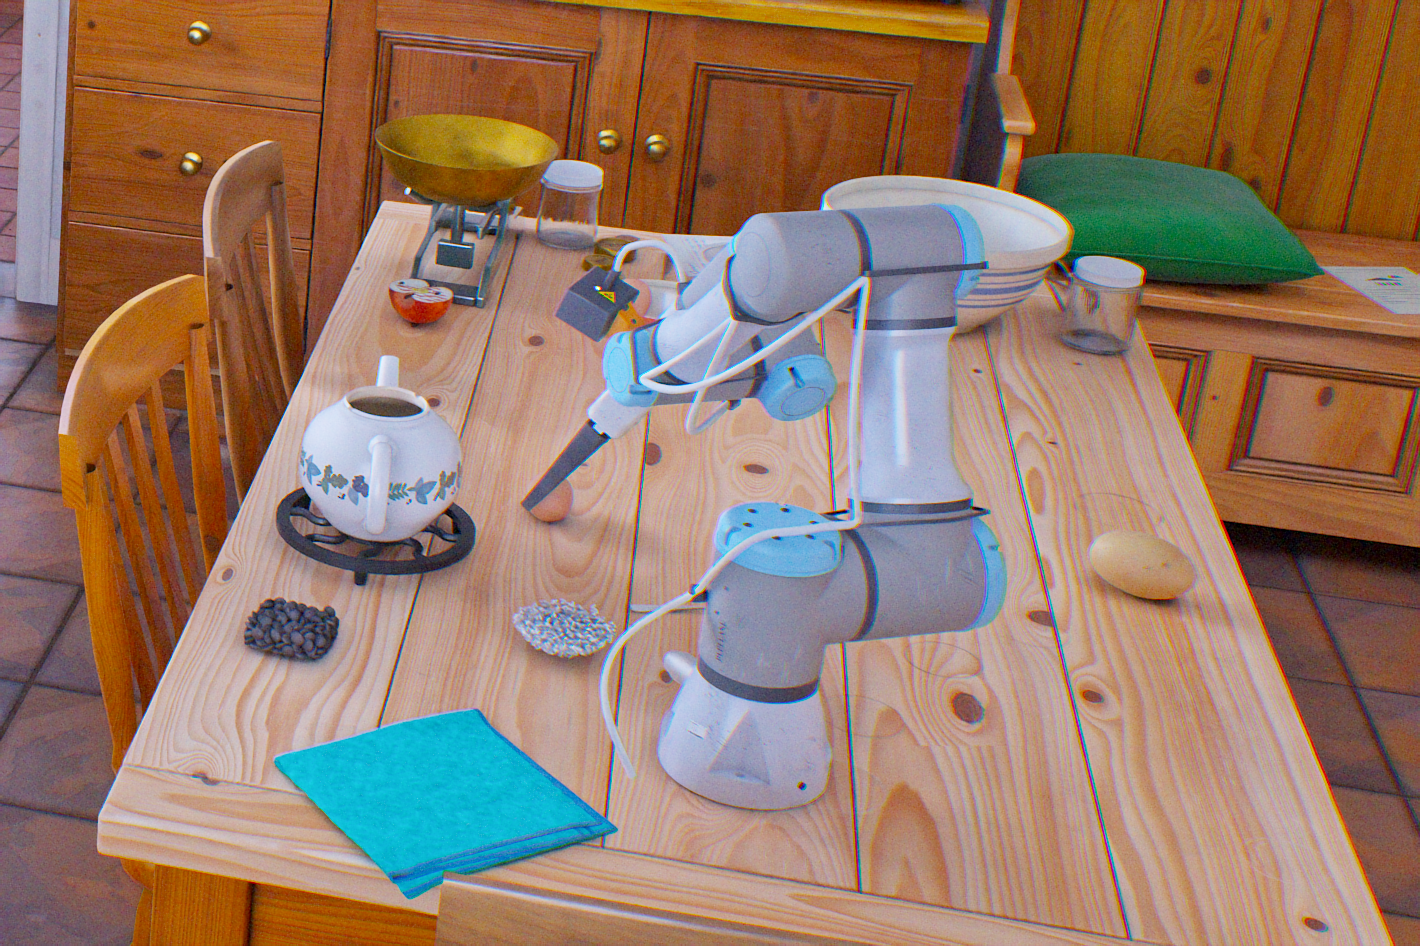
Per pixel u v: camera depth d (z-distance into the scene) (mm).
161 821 1779
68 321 4344
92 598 2184
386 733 1888
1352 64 4063
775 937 1438
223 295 2560
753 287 1810
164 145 4183
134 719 2235
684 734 1849
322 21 4037
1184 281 3863
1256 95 4118
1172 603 2166
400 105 4062
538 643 2003
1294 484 3912
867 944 1436
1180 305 3831
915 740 1929
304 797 1817
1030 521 2316
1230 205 3860
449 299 2706
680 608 2114
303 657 2002
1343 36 4052
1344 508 3905
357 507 2131
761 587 1783
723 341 1856
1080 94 4190
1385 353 3807
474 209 3010
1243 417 3899
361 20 4019
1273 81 4104
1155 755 1921
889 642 2079
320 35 4046
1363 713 3537
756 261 1802
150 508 2378
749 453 2436
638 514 2300
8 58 6560
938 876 1753
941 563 1813
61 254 4326
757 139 3930
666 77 3922
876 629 1816
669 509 2308
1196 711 1989
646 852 1767
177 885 1854
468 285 2821
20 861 3053
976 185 2878
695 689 1850
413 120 2856
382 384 2268
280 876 1764
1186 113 4157
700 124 3944
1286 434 3899
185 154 4178
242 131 4139
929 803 1843
